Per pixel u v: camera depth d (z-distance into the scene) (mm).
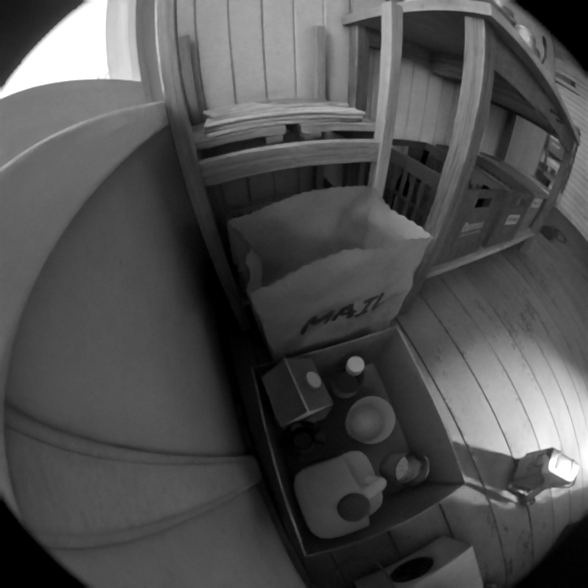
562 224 1369
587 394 328
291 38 342
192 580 51
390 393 511
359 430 477
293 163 345
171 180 428
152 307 236
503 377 516
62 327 84
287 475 364
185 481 134
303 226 423
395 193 626
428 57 381
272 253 445
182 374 267
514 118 580
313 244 460
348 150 353
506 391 485
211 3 178
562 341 540
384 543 279
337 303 345
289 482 352
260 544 198
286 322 323
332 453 432
